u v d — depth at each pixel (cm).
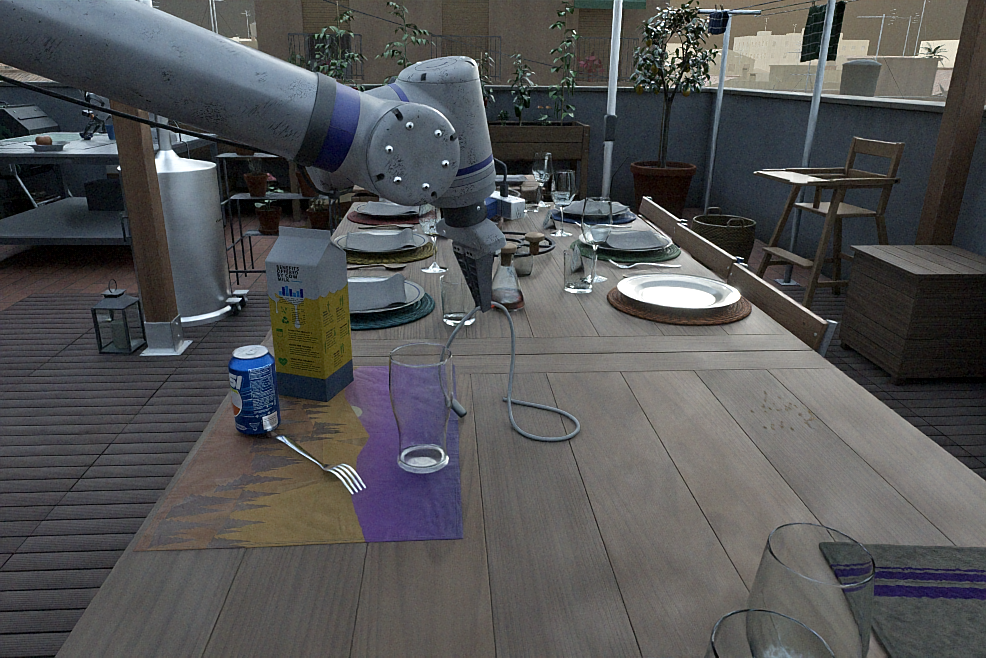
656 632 66.7
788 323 152.6
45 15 54.7
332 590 71.7
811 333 143.5
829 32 394.7
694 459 96.5
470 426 104.8
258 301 400.7
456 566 75.3
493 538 79.9
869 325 316.9
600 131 656.7
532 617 68.4
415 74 84.0
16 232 453.4
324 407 110.0
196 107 62.1
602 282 176.4
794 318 150.6
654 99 649.9
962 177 322.6
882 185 356.7
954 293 286.7
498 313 153.3
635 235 214.5
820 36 438.0
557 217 249.1
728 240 460.1
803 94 492.9
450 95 84.0
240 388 97.6
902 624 67.4
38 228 465.0
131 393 286.9
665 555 77.4
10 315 374.2
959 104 312.4
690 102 652.8
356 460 95.2
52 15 55.0
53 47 55.9
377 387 117.0
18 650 160.6
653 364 127.5
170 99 61.1
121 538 199.0
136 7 58.9
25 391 288.1
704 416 108.6
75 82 58.8
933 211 329.9
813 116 410.0
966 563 75.9
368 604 69.8
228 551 77.3
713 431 104.1
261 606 69.4
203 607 69.2
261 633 66.1
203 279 360.2
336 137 67.7
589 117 651.7
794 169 385.0
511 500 86.9
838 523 83.1
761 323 148.9
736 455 97.6
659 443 100.6
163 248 315.9
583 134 597.1
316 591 71.5
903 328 293.4
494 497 87.5
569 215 253.3
